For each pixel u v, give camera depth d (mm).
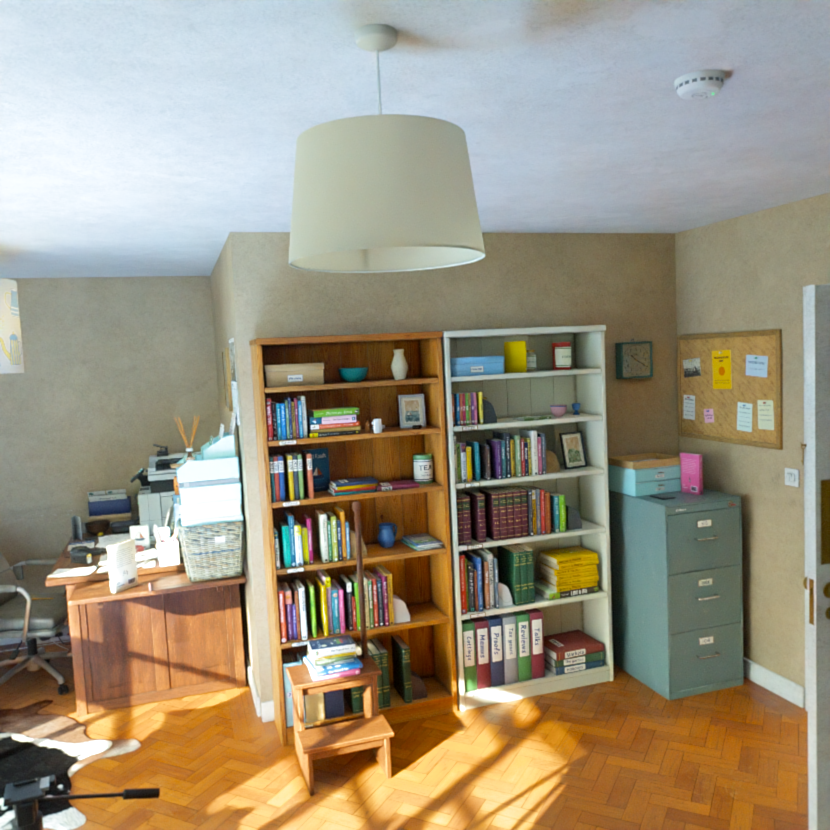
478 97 1931
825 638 2521
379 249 1744
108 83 1718
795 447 3726
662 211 3722
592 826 2928
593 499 4220
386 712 3802
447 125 1425
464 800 3139
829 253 3457
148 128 2054
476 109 2026
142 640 4160
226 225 3539
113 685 4129
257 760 3533
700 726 3651
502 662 3998
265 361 3774
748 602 4114
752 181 3117
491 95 1921
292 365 3575
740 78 1884
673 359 4534
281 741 3671
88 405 5283
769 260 3800
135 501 5418
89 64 1607
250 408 3793
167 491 4909
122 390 5344
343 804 3151
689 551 3909
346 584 3733
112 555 3790
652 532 3964
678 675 3938
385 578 3770
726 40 1641
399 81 1793
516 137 2310
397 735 3704
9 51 1523
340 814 3083
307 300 3845
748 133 2389
